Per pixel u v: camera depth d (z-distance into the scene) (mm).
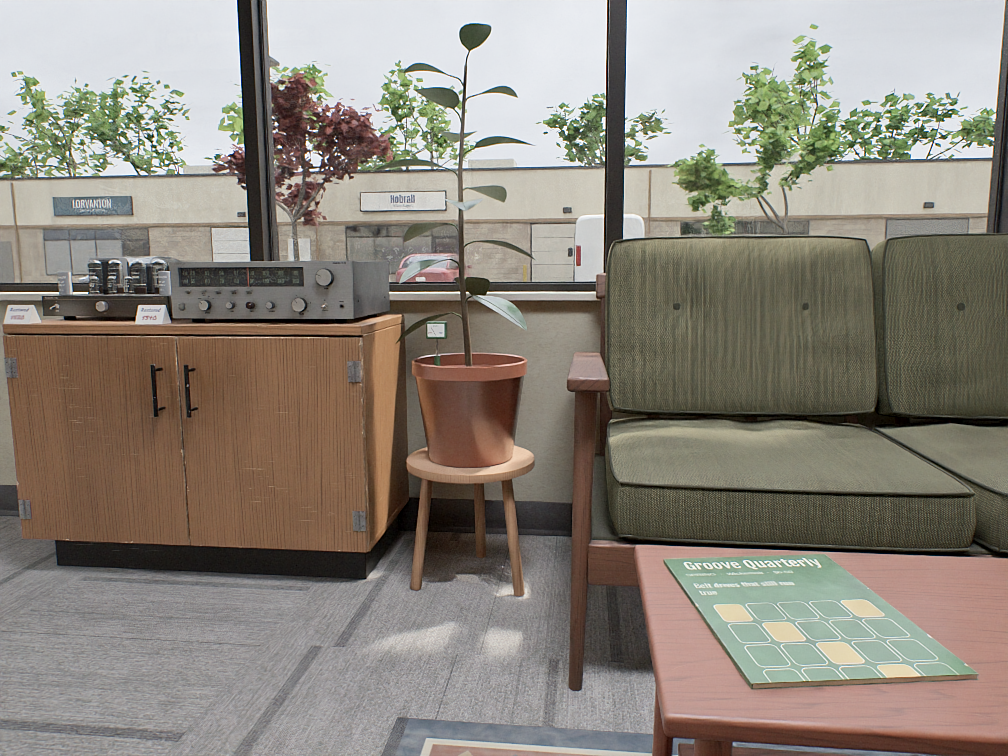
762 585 825
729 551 939
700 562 891
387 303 2016
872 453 1427
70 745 1199
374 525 1798
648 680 1380
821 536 1259
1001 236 1676
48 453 1805
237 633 1566
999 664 670
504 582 1815
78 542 1914
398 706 1302
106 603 1711
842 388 1665
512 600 1716
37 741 1210
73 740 1212
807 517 1255
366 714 1279
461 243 1717
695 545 1310
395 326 1978
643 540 1333
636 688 1354
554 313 2051
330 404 1705
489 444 1685
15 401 1796
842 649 686
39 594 1760
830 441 1529
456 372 1623
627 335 1727
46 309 1874
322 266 1703
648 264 1744
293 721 1260
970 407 1636
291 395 1712
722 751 624
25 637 1554
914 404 1658
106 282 1999
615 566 1317
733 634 715
